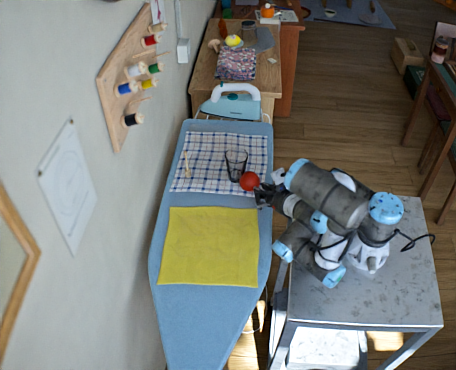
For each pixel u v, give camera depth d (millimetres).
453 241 2083
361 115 2920
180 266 1052
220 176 1288
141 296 1164
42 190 560
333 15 4196
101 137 789
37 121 532
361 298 945
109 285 877
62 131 612
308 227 930
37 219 549
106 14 746
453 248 2049
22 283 480
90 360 754
